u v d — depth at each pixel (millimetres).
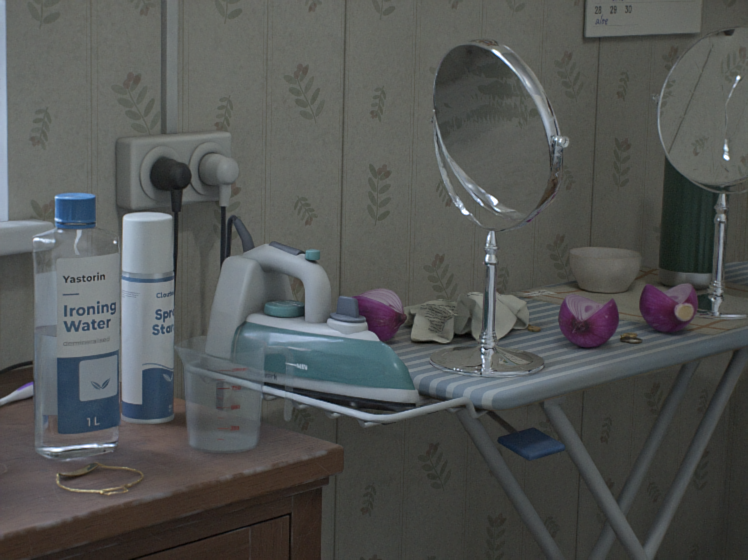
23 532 1481
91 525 1531
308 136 2301
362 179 2382
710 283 2408
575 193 2715
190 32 2138
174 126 2127
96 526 1535
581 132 2704
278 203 2280
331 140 2331
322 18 2289
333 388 1948
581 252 2562
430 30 2435
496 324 2205
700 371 3031
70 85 2025
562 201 2695
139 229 1766
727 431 3118
